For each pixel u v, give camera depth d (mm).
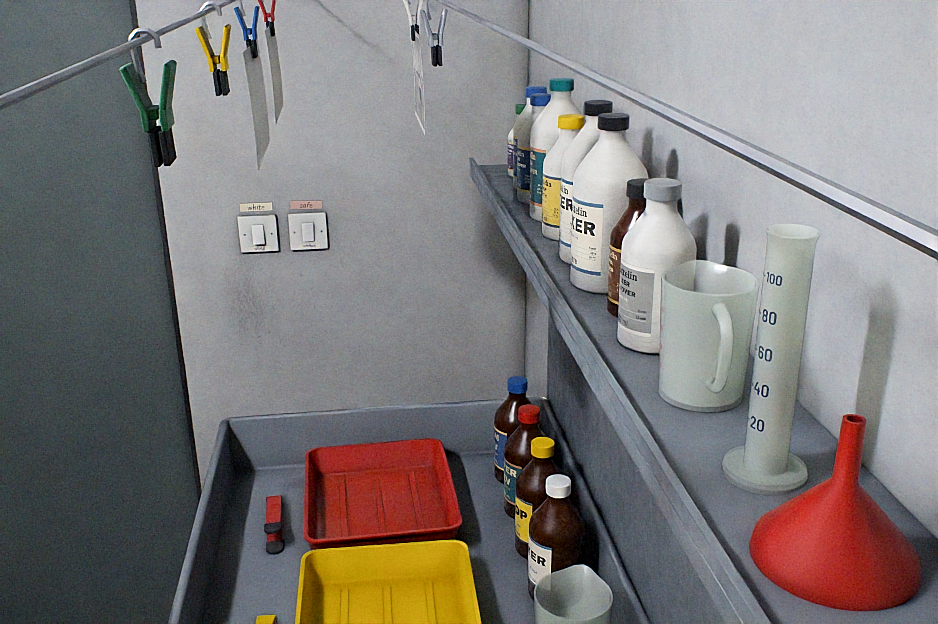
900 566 585
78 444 2295
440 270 2168
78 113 2015
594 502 1596
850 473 591
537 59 1923
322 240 2097
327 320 2178
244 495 1849
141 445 2316
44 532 2371
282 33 1937
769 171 197
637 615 1326
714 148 1008
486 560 1641
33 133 2019
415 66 1305
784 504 636
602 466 1536
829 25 754
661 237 900
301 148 2027
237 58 1944
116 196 2089
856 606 574
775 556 603
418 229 2125
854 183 729
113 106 2019
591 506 1581
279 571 1620
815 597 581
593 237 1081
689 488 707
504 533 1716
